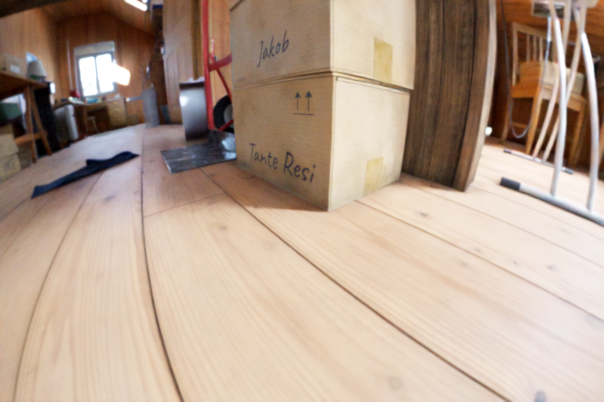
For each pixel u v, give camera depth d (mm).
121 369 94
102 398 72
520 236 222
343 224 268
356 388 100
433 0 272
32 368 65
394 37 257
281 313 153
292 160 327
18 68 705
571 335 84
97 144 1425
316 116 261
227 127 879
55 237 216
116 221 268
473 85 289
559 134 317
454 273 179
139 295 155
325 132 258
